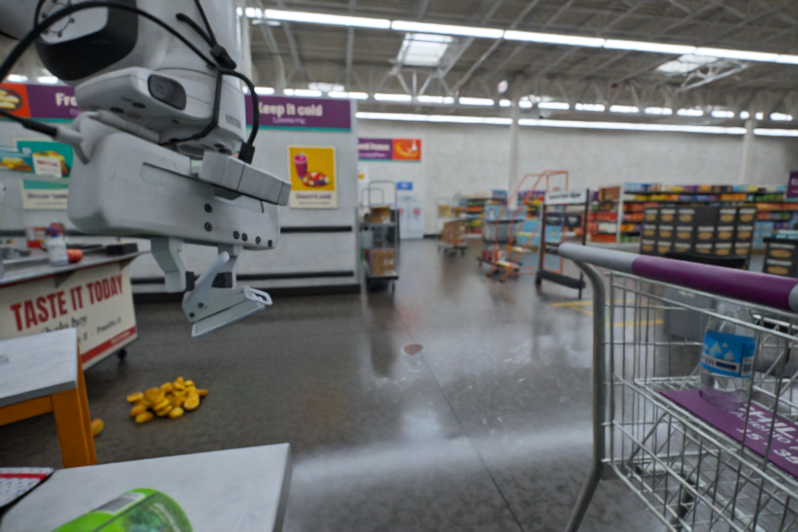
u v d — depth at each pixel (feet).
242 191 0.989
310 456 5.365
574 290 16.470
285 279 15.365
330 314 12.836
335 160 14.941
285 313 12.999
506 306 13.769
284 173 14.704
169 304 14.390
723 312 1.903
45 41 0.993
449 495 4.611
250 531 0.929
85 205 0.787
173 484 1.092
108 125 0.856
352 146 15.017
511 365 8.492
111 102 0.867
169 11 0.998
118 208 0.812
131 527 0.666
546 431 5.939
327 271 15.589
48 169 7.166
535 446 5.562
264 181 1.056
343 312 13.083
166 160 0.942
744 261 9.160
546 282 18.360
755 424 1.787
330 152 14.858
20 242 13.425
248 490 1.066
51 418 6.406
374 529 4.124
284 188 1.151
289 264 15.299
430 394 7.166
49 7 0.999
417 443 5.651
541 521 4.216
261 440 5.750
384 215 15.943
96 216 0.782
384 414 6.468
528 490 4.686
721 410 1.916
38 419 6.378
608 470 2.577
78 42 0.975
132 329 9.084
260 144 14.376
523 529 4.112
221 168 0.908
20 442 5.737
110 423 6.242
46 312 6.465
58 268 5.987
